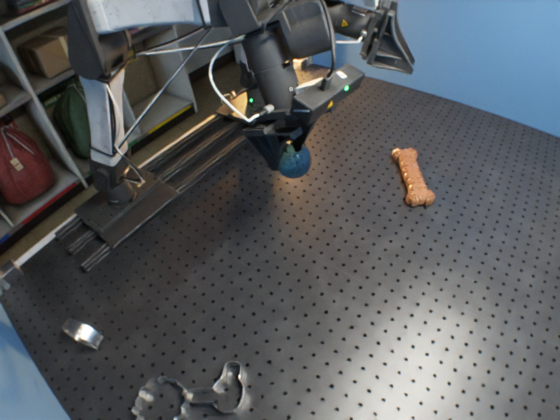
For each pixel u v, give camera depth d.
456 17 0.830
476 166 0.778
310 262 0.635
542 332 0.483
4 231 1.670
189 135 0.940
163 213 0.760
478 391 0.440
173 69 2.321
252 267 0.638
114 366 0.521
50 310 0.601
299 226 0.698
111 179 0.662
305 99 0.377
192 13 0.389
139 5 0.394
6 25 1.258
